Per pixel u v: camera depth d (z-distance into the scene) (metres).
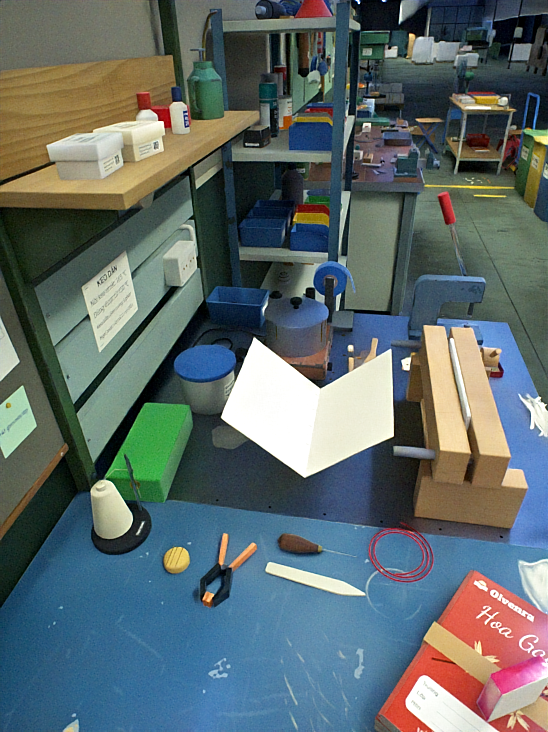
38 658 0.644
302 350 1.137
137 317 1.019
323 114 1.788
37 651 0.652
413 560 0.751
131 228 0.961
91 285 0.834
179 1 1.196
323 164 2.828
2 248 0.620
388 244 2.691
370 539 0.785
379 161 2.856
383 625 0.669
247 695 0.602
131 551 0.779
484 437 0.731
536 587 0.707
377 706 0.587
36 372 0.728
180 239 1.220
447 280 1.202
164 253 1.130
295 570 0.739
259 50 2.025
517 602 0.639
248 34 1.838
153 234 1.063
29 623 0.684
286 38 2.574
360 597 0.704
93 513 0.772
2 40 0.646
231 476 0.907
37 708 0.595
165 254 1.132
